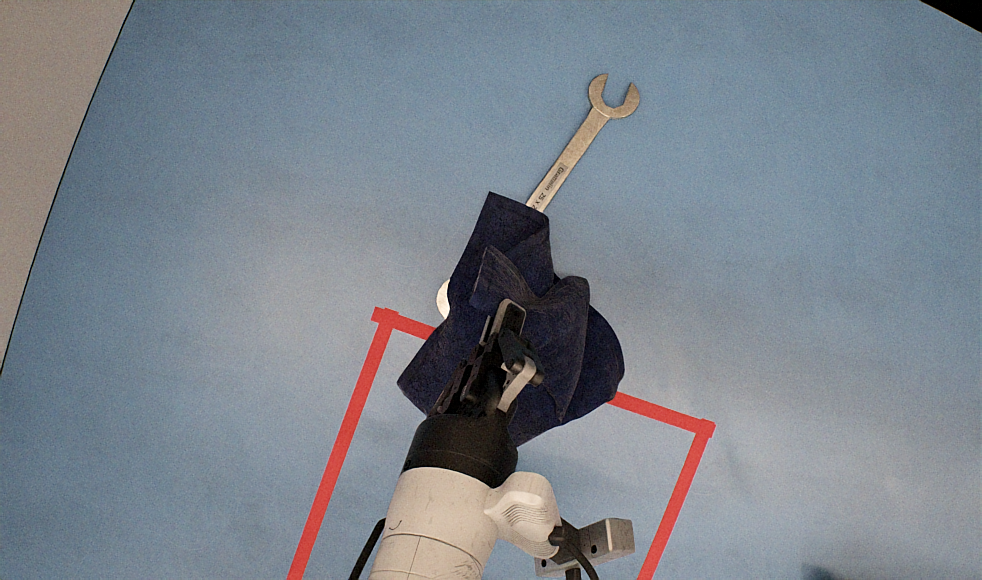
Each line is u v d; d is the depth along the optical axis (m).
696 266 0.780
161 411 0.773
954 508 0.773
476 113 0.784
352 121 0.783
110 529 0.768
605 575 0.770
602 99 0.777
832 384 0.777
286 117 0.783
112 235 0.779
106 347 0.775
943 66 0.789
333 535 0.770
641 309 0.779
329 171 0.782
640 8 0.789
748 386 0.777
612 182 0.783
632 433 0.775
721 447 0.775
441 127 0.784
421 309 0.778
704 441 0.775
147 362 0.775
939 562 0.771
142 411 0.773
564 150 0.776
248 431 0.773
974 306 0.781
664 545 0.771
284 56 0.785
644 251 0.781
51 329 0.775
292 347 0.776
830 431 0.776
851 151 0.785
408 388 0.763
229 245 0.779
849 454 0.775
